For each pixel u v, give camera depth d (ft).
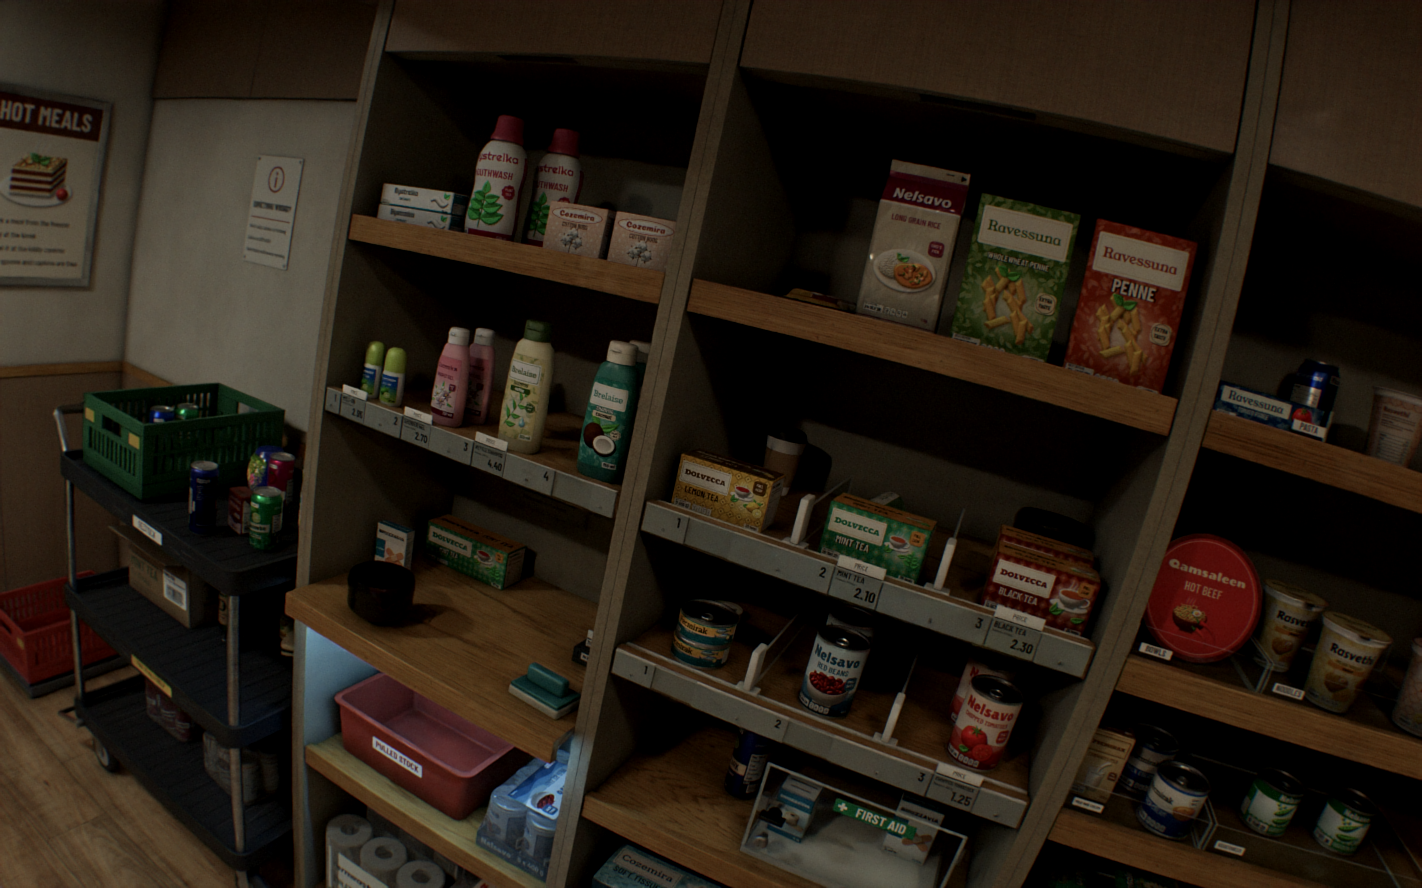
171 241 7.053
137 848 5.100
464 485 5.555
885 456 4.296
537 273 3.554
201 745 5.744
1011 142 3.387
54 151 6.221
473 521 5.555
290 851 5.662
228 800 5.252
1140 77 2.426
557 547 5.268
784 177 3.930
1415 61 1.977
